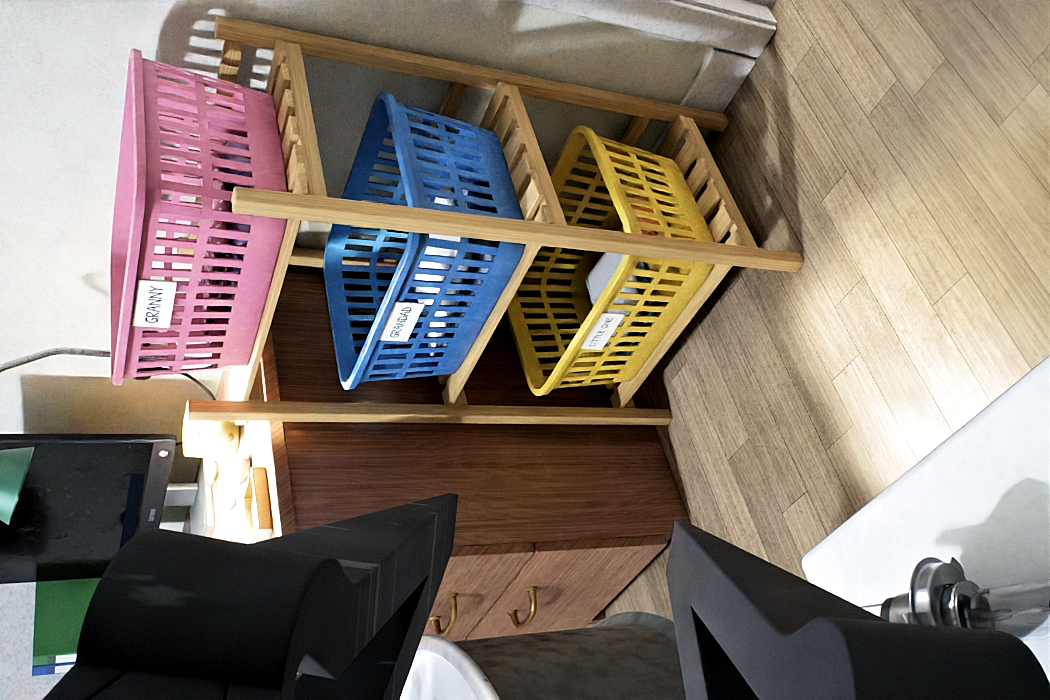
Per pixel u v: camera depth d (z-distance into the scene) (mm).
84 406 1953
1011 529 323
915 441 1322
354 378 1504
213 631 89
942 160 1299
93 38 1325
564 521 1658
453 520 163
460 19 1449
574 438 1783
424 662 948
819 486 1482
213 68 1410
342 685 131
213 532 1968
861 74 1436
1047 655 310
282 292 1721
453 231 1265
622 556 1713
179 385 1976
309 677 132
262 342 1388
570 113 1654
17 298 1673
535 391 1698
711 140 1759
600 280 1806
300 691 130
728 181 1710
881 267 1388
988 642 95
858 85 1440
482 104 1590
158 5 1311
